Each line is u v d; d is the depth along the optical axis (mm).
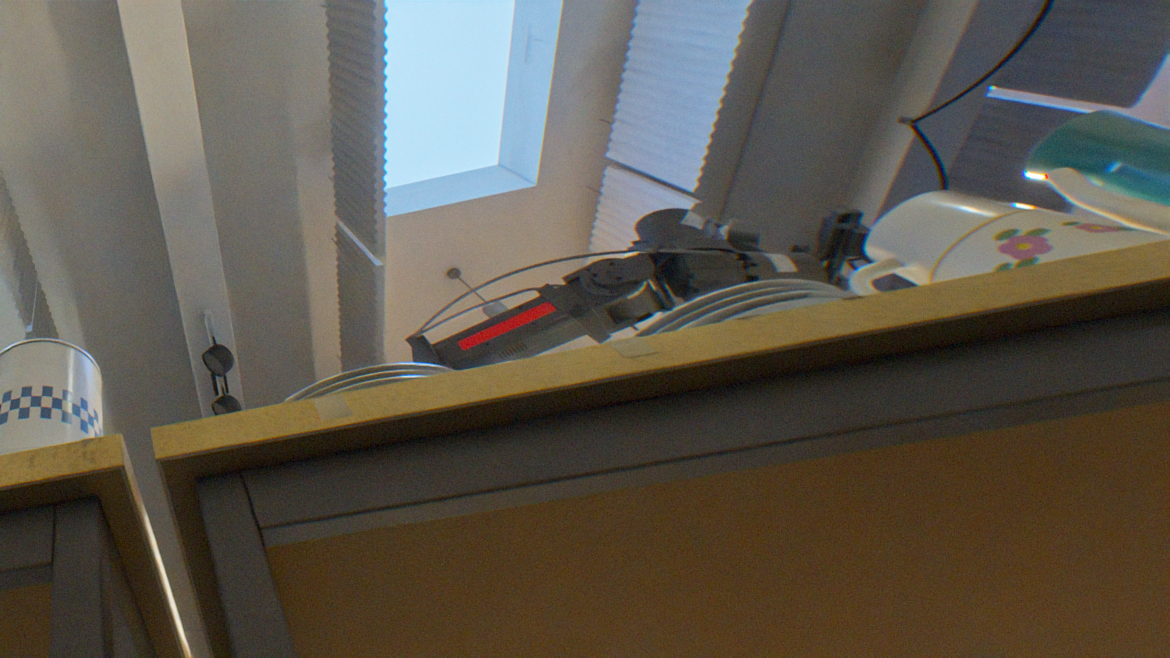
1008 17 2816
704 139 3234
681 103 3304
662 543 387
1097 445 349
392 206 4366
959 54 2898
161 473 343
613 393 319
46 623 417
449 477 306
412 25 4250
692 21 3154
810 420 288
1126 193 473
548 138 3990
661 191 3571
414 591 408
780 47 3696
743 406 302
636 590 413
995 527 386
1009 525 386
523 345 708
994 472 359
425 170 4639
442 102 4520
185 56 2819
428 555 387
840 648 459
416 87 4472
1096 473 361
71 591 300
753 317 326
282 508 313
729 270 599
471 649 448
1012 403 274
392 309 4671
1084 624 450
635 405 317
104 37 3602
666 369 312
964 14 2824
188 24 3576
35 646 432
